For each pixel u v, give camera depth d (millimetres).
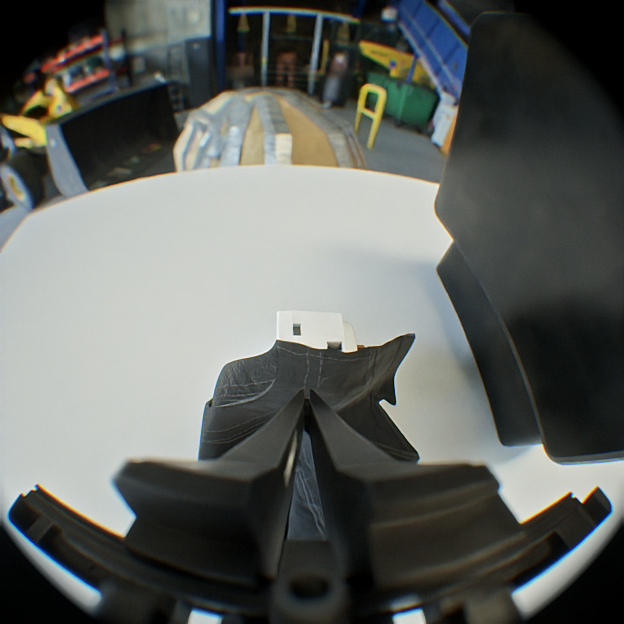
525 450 144
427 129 5499
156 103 2024
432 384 178
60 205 279
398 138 3808
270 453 55
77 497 88
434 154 3600
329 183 339
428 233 297
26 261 197
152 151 2311
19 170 1160
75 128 1160
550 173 59
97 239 230
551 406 76
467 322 200
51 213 265
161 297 194
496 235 110
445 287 233
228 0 3666
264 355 116
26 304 162
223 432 119
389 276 239
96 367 148
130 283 199
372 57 4898
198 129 765
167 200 282
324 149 708
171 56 3132
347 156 738
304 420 94
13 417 97
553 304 76
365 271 238
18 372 121
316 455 78
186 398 151
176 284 204
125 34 2028
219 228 253
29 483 73
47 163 1595
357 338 195
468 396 174
